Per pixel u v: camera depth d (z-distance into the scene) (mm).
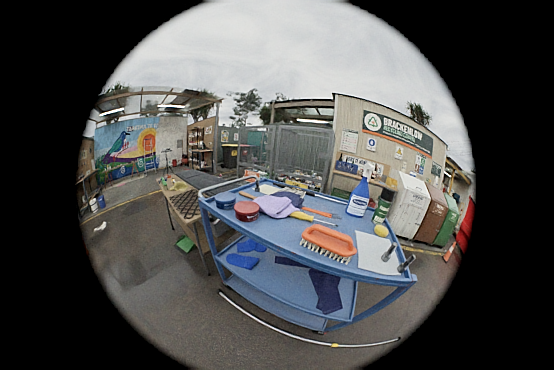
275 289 453
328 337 346
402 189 1245
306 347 292
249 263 562
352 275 202
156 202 1699
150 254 735
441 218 659
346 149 2586
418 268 605
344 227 405
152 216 1309
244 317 536
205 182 1052
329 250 262
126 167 2443
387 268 195
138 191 1874
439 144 901
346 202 618
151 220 1221
